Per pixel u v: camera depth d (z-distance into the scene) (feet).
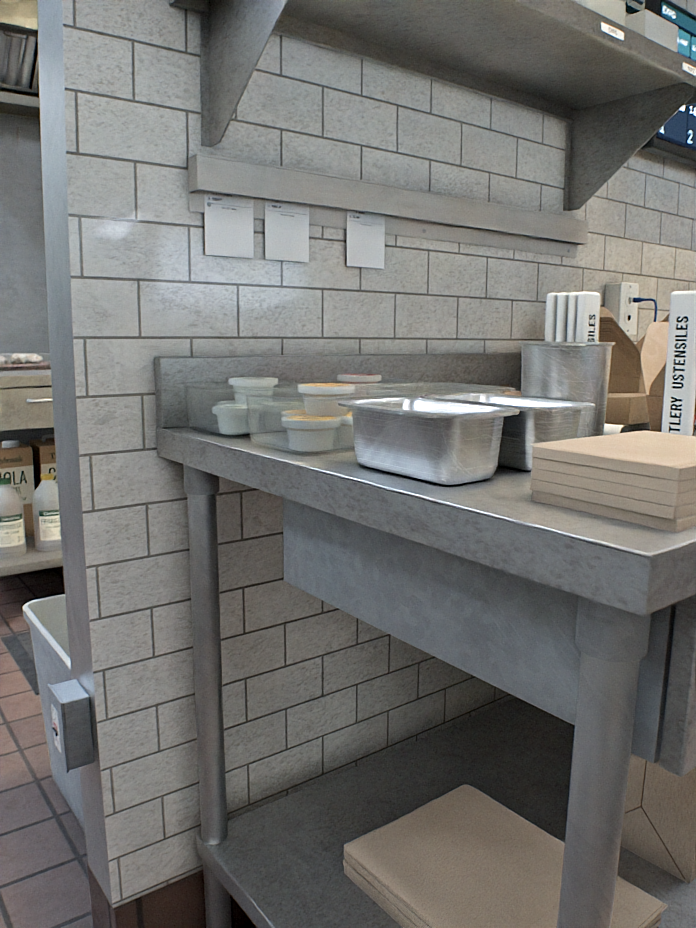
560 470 1.806
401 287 4.167
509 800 3.999
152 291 3.290
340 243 3.872
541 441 2.242
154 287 3.293
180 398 3.356
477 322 4.579
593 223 5.160
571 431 2.310
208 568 3.389
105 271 3.149
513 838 3.439
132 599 3.438
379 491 2.084
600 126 4.681
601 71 4.162
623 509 1.667
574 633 1.927
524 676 2.083
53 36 3.002
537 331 4.942
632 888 3.088
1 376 7.998
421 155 4.122
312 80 3.629
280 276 3.681
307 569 2.969
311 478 2.362
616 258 5.383
